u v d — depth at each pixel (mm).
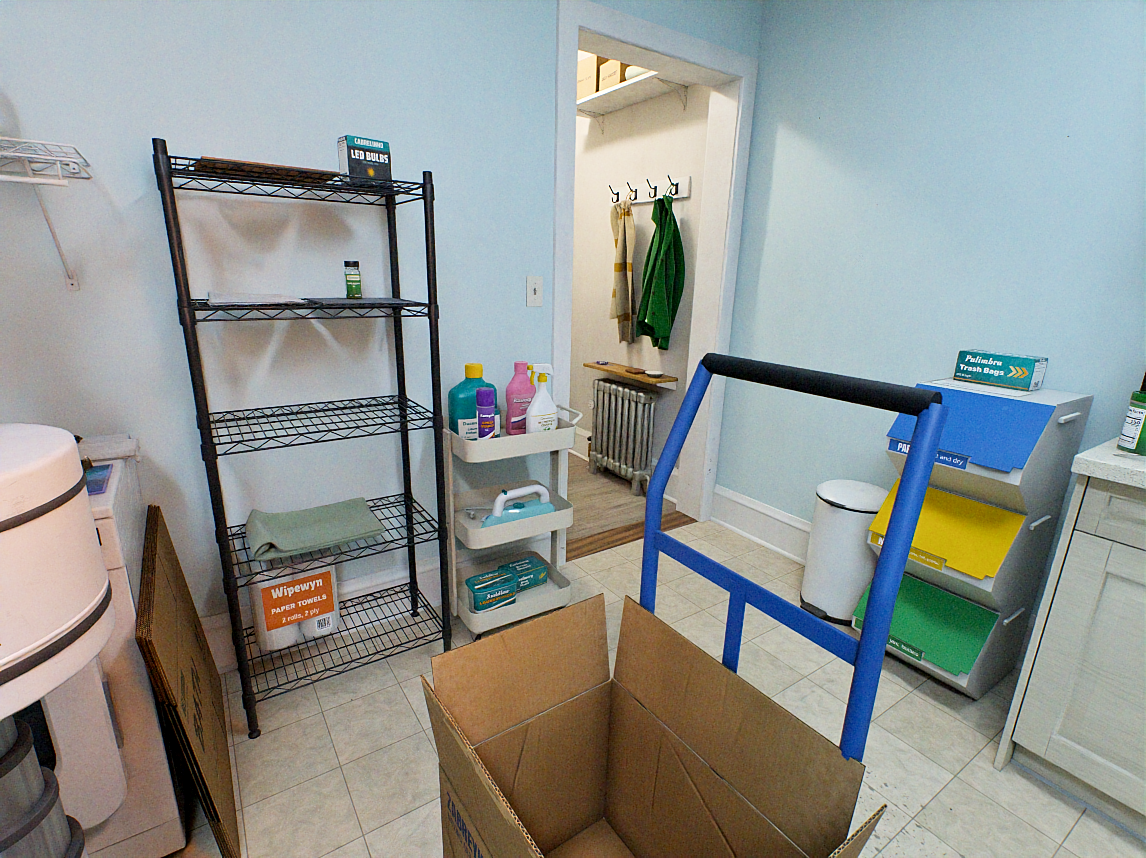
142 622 1082
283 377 1751
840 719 1711
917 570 1834
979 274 1919
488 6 1820
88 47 1343
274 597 1693
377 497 2015
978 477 1602
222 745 1464
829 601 2175
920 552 1747
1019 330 1848
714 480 3021
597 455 3638
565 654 892
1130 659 1286
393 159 1774
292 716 1668
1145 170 1564
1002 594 1667
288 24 1544
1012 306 1855
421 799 1419
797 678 1881
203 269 1572
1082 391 1738
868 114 2145
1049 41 1692
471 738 808
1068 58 1662
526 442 1857
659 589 2388
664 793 875
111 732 1082
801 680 1872
